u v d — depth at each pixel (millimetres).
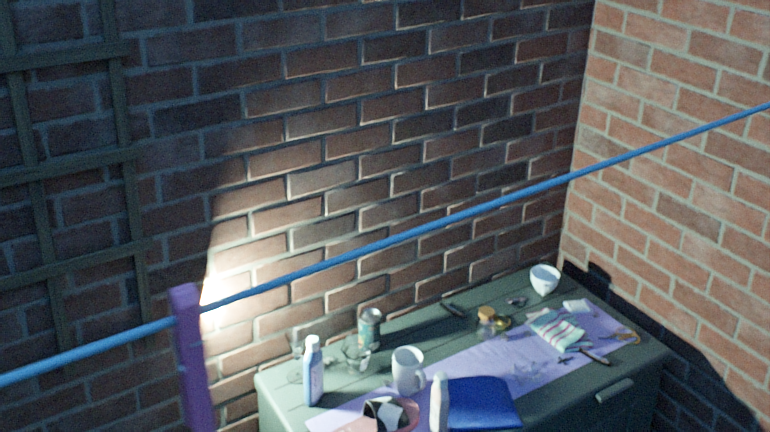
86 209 1639
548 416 1940
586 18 2310
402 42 1953
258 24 1708
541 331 2215
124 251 1701
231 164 1797
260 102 1781
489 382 2025
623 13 2223
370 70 1928
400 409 1853
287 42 1766
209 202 1804
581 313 2327
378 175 2074
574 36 2310
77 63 1520
